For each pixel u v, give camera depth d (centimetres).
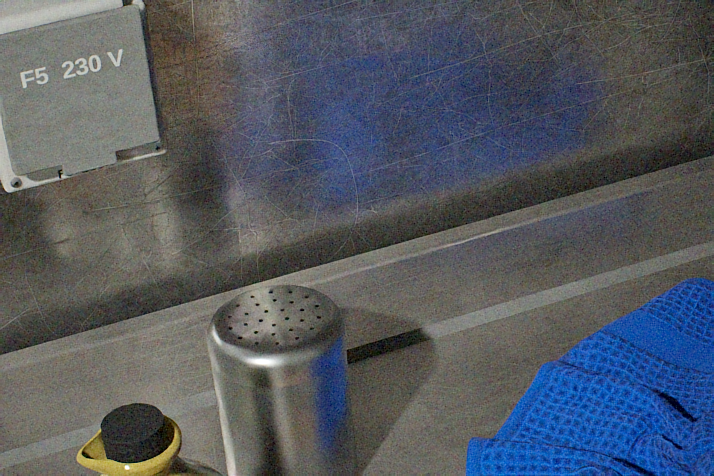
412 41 91.3
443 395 92.6
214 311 91.1
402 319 96.5
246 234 93.2
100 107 78.3
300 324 81.6
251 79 88.5
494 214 99.4
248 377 80.2
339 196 94.4
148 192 89.4
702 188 100.7
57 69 76.5
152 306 93.1
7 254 87.9
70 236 88.9
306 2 87.5
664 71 99.1
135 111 79.1
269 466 83.1
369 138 93.3
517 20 93.3
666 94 100.0
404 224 97.1
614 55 97.1
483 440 84.7
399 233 97.3
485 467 83.9
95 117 78.4
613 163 101.0
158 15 84.6
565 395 89.4
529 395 90.0
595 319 97.8
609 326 93.9
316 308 82.7
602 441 86.6
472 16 92.0
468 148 96.3
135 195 89.2
